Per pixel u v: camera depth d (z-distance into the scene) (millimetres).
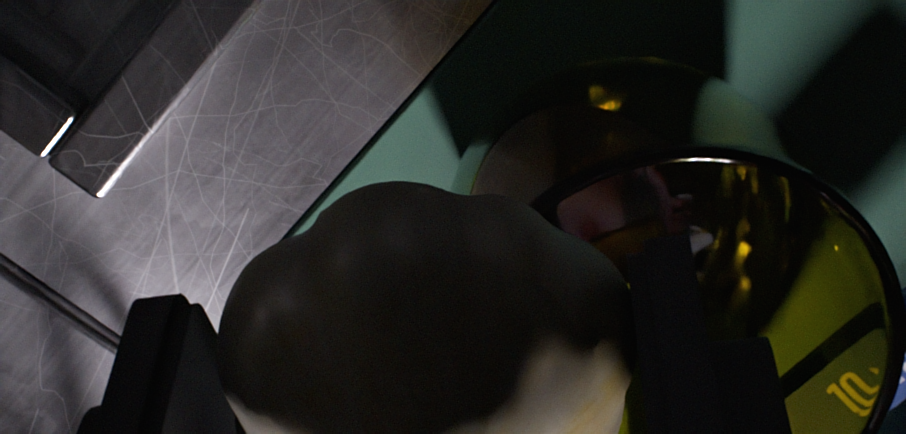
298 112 260
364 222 117
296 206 268
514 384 116
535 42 256
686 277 119
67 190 265
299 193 267
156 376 124
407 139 263
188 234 270
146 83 231
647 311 118
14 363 281
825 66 260
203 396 131
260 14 252
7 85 230
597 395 121
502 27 255
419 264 115
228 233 270
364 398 114
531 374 117
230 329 122
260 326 119
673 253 121
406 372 114
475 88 259
